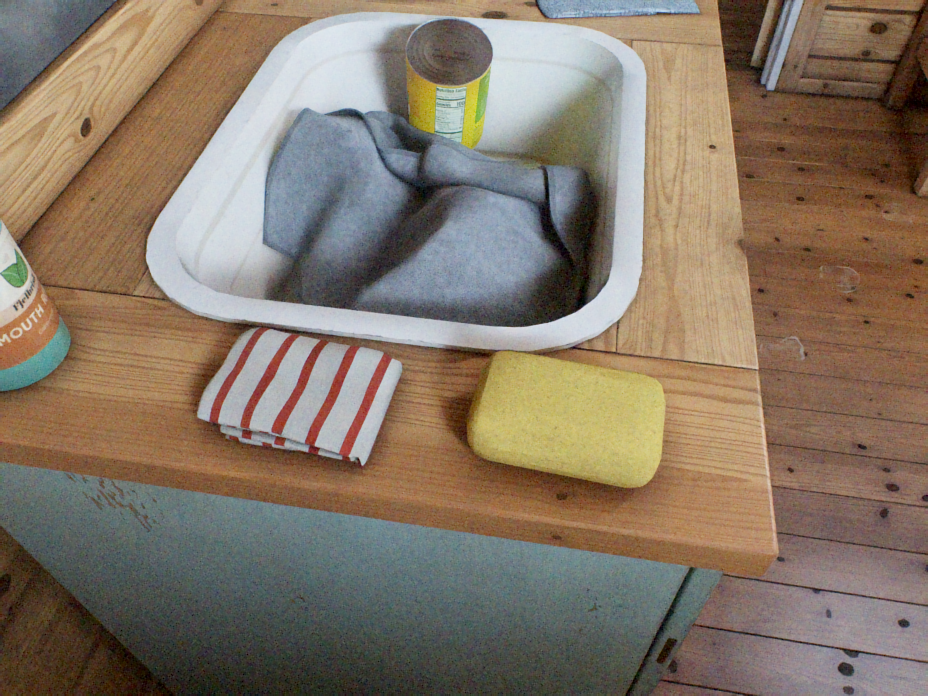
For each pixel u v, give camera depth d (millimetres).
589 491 383
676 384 428
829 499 1330
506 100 743
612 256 495
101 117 587
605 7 727
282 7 749
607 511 376
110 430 413
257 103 624
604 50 680
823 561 1254
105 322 467
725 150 578
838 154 2012
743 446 400
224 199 573
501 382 385
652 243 508
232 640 665
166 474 406
